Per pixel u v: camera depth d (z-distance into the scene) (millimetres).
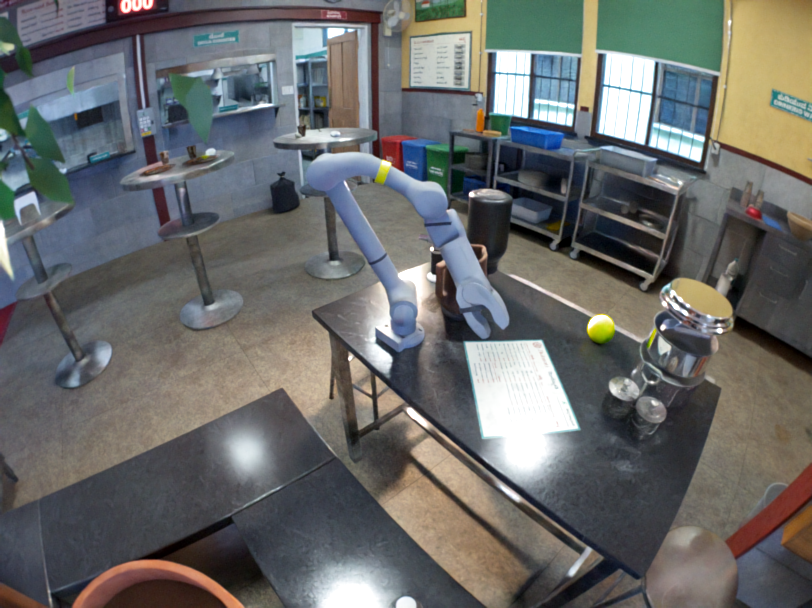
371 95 4267
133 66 2399
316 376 1836
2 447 1108
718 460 1242
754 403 1487
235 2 2710
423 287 1144
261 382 1782
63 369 1662
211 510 767
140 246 3208
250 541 711
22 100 1752
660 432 642
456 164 3704
